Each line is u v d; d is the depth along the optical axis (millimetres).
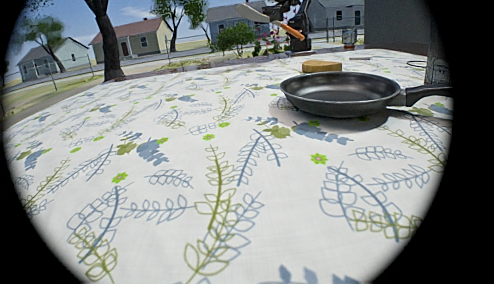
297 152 238
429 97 319
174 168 242
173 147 292
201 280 118
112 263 131
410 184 158
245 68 854
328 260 117
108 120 451
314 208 159
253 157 241
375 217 138
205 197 190
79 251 140
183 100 520
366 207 149
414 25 2174
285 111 360
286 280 110
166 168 244
